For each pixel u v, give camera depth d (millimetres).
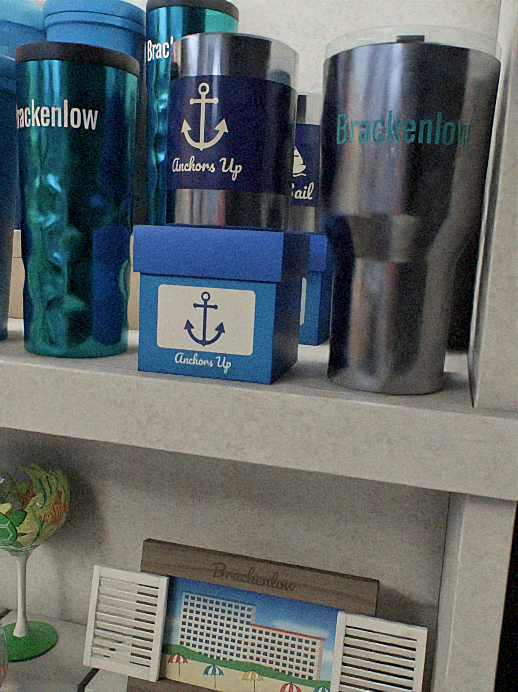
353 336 420
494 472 379
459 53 370
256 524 744
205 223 426
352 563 720
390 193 385
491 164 479
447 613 483
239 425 417
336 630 630
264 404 411
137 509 782
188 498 762
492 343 389
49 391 450
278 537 739
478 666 419
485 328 389
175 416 428
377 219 391
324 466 406
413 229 390
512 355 387
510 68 367
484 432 378
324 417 401
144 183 721
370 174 388
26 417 458
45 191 457
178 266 426
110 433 443
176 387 425
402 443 391
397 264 402
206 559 674
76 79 442
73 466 797
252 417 414
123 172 477
